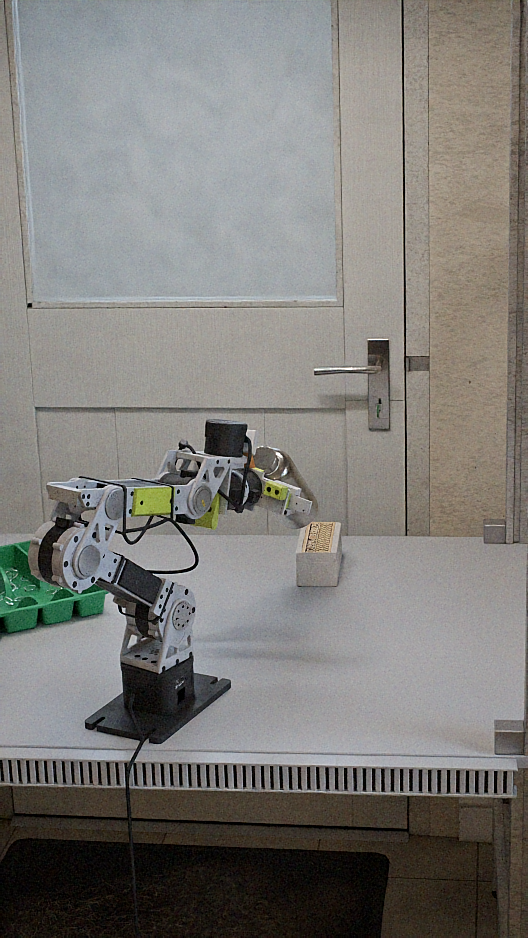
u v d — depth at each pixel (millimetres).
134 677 2311
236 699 2376
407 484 3191
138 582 2219
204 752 2225
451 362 3106
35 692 2420
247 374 3166
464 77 2945
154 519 3294
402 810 3406
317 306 3110
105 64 3039
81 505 2195
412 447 3166
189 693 2348
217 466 2318
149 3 2995
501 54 2924
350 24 2943
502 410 3121
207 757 2210
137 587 2219
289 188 3063
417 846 3376
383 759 2188
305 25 2970
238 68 3009
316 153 3037
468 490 3177
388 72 2960
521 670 2440
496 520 2986
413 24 2929
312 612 2685
